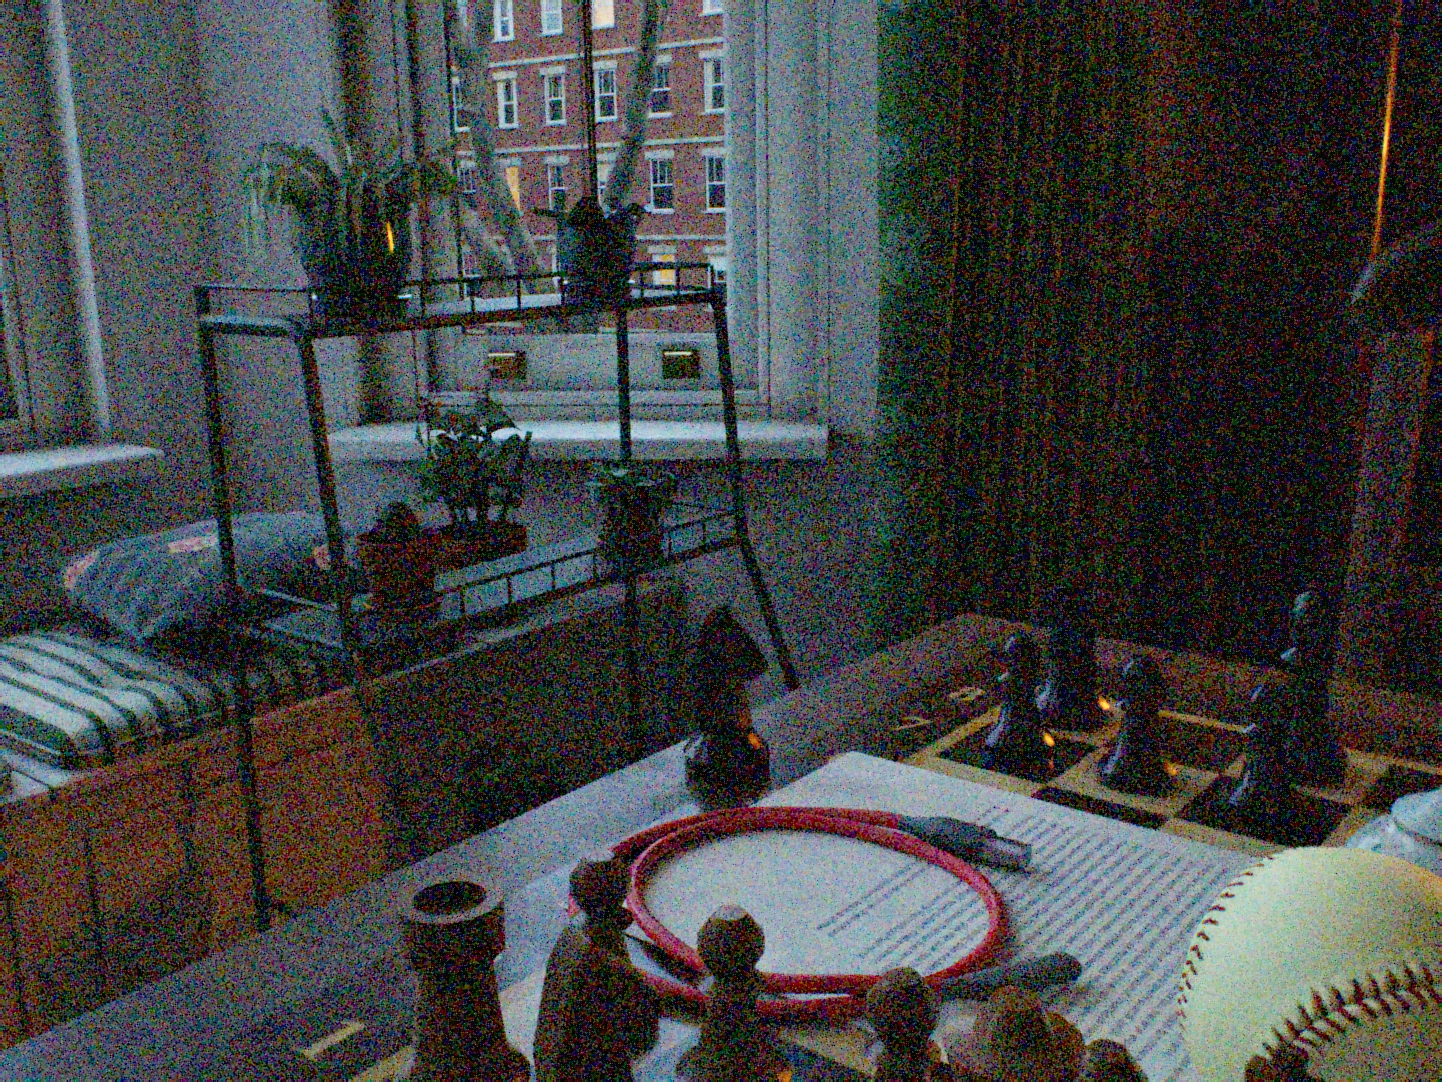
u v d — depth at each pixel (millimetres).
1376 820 434
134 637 1412
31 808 1250
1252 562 2057
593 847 500
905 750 584
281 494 1949
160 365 1839
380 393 1966
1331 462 1530
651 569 1534
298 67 1816
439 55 1883
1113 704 634
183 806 1377
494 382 1973
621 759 1891
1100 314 1709
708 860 487
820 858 487
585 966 302
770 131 1841
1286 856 329
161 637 1367
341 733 1522
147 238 1803
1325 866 316
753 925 348
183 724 1359
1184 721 612
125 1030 392
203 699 1383
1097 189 1631
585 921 381
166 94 1798
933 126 1365
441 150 1289
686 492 1898
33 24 1717
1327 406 1770
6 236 1727
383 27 1854
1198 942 325
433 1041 342
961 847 481
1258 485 1877
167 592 1423
